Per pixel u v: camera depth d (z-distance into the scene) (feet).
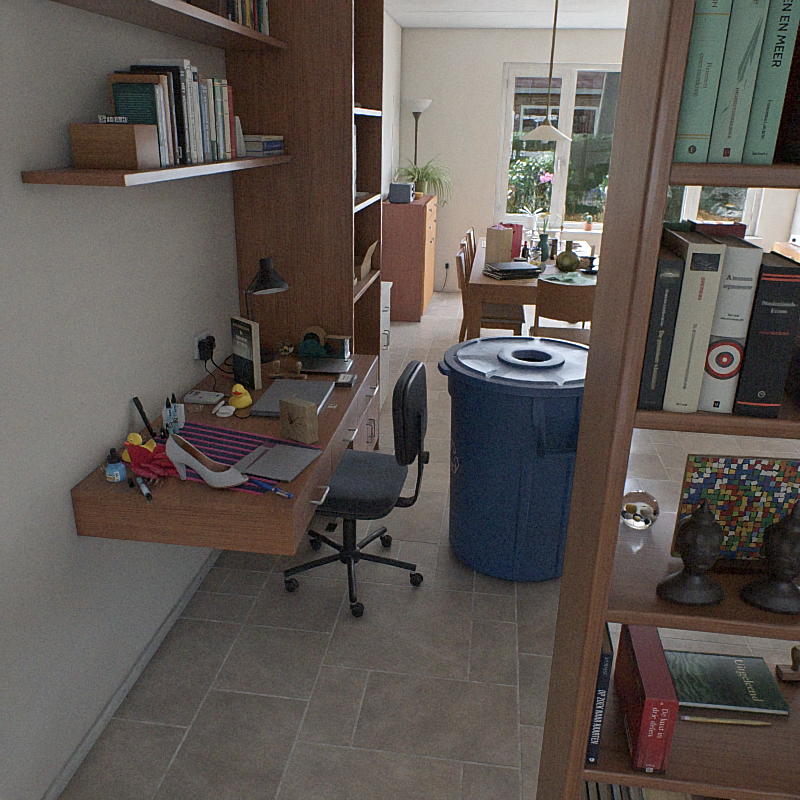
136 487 6.418
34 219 5.623
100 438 6.808
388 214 21.366
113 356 6.944
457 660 8.205
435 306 24.396
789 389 3.513
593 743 3.999
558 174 24.952
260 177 9.634
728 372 3.205
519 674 8.014
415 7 19.769
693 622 3.609
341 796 6.509
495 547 9.519
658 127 2.848
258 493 6.346
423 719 7.376
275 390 8.608
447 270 26.370
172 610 8.672
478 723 7.341
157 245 7.693
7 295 5.370
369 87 11.329
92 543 6.791
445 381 17.212
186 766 6.777
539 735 7.213
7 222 5.316
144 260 7.430
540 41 23.415
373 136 11.573
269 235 9.889
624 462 3.351
